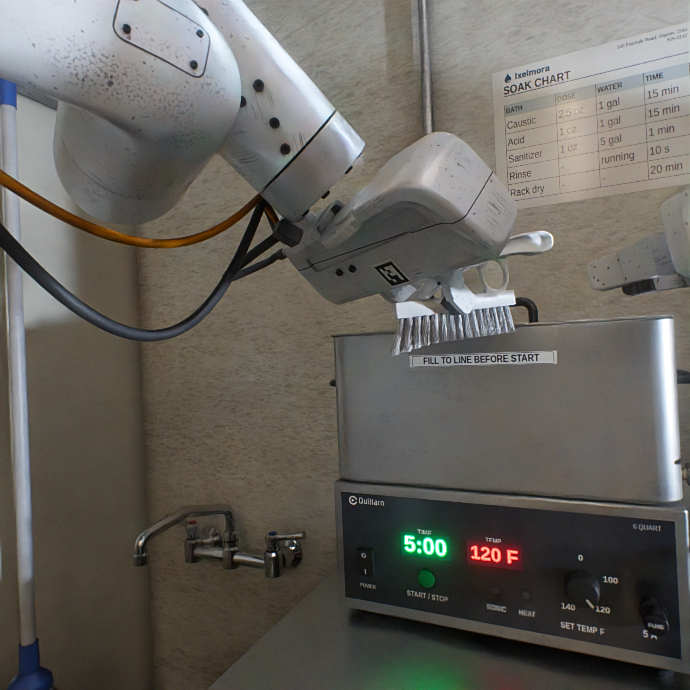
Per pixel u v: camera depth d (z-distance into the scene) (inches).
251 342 41.91
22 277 34.88
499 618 18.65
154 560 46.70
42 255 38.93
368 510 20.85
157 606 46.58
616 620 17.02
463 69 34.33
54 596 38.62
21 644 33.92
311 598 23.24
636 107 30.00
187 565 45.02
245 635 42.38
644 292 13.17
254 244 41.72
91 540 41.72
